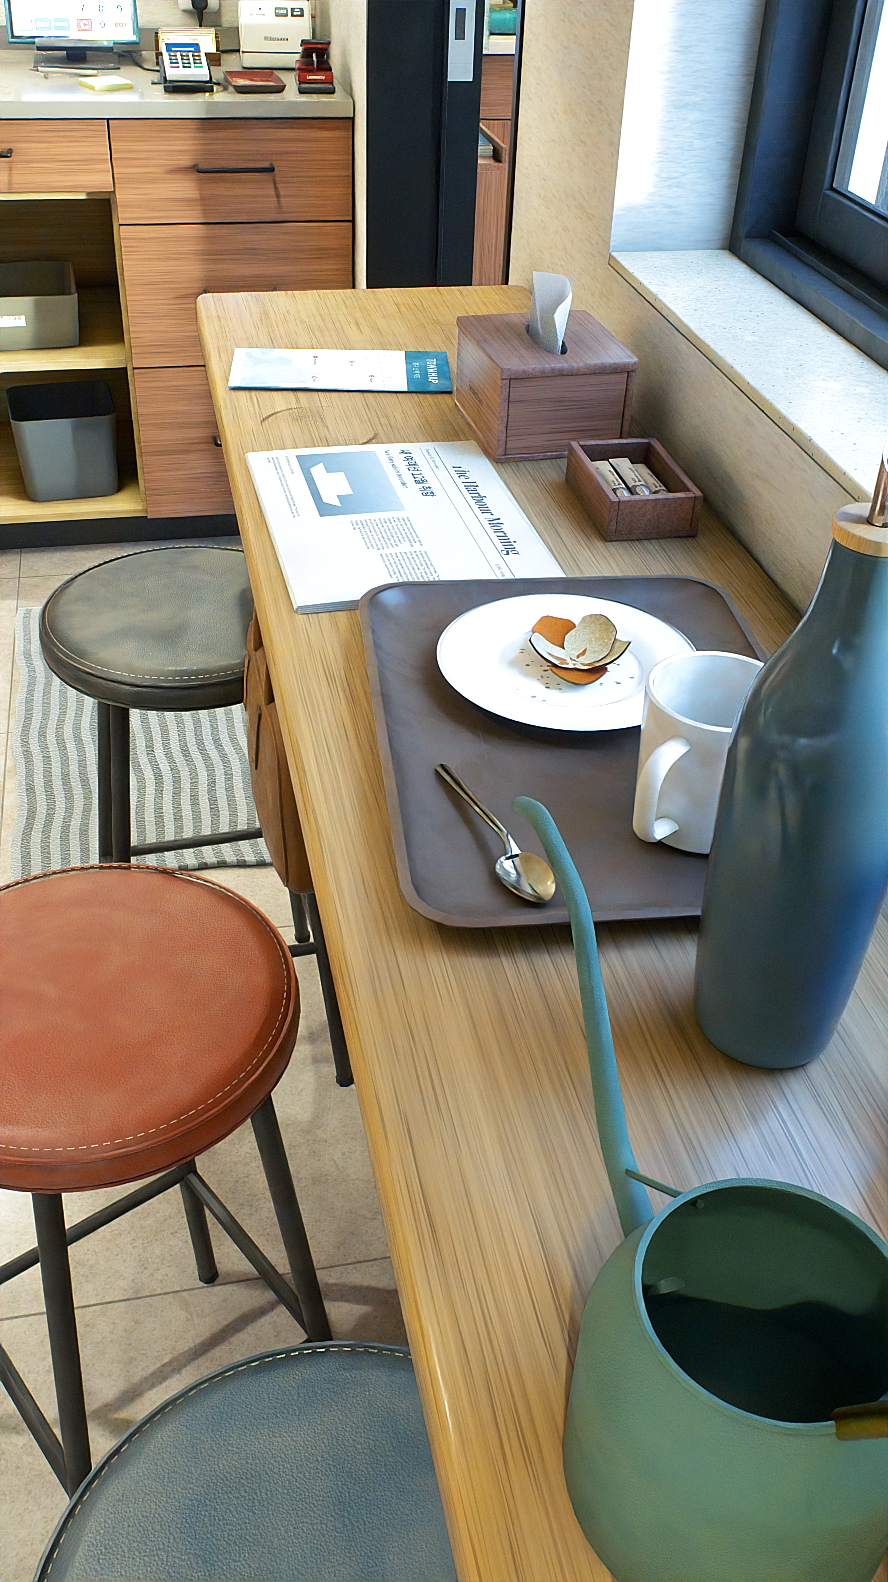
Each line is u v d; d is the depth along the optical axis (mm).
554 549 1055
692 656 759
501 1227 560
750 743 547
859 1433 376
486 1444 487
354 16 2542
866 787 529
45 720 2520
